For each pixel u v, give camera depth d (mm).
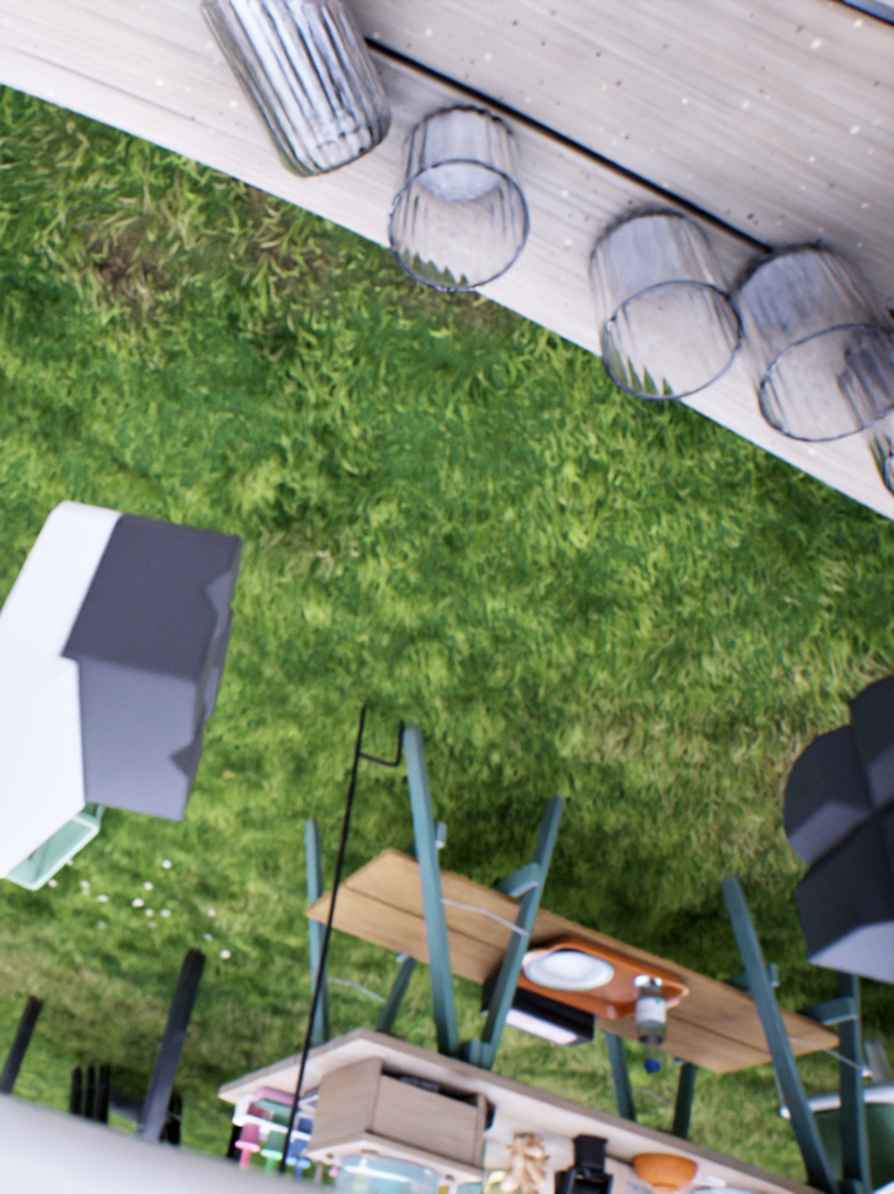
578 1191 1550
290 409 1541
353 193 493
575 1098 3351
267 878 2678
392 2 412
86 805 2341
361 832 2427
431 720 1990
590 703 1774
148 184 1317
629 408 1331
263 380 1462
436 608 1730
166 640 62
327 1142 1575
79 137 1272
